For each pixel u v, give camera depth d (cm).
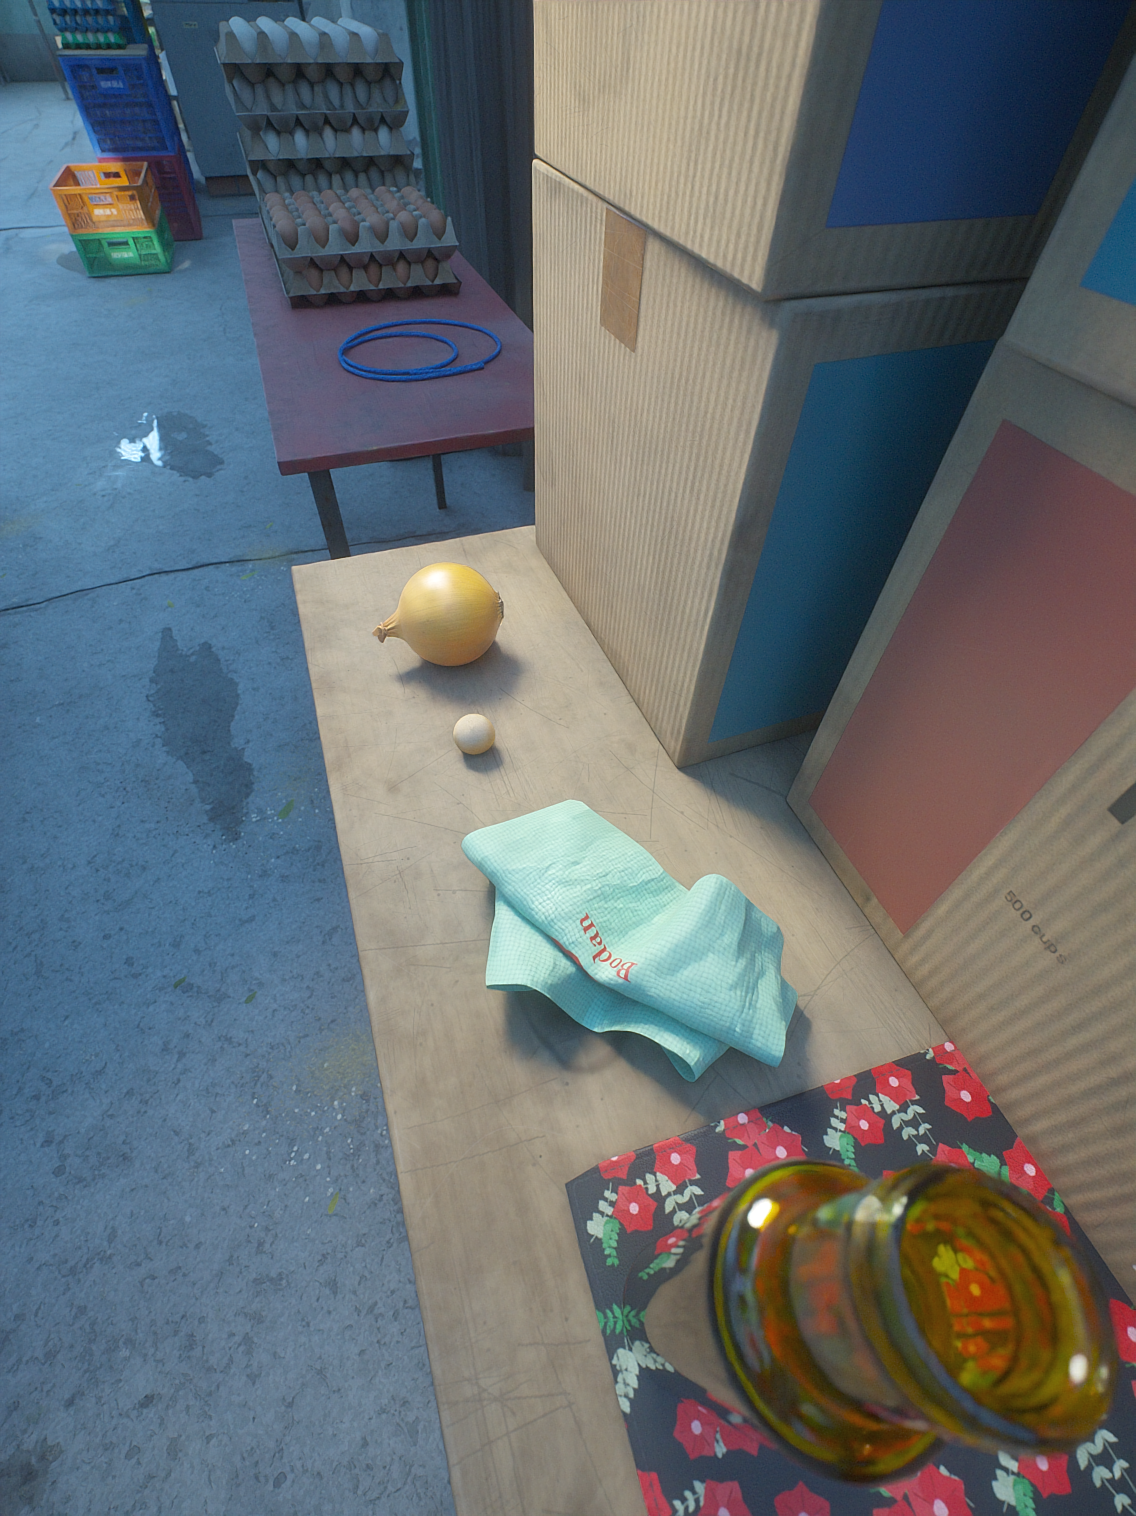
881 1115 31.5
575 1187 29.4
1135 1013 24.2
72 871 127.3
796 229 23.0
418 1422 80.4
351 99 121.0
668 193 28.6
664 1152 30.4
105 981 113.9
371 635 53.6
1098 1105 26.6
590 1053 33.4
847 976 36.2
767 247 23.5
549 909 33.9
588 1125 31.3
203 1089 103.4
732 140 24.0
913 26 19.9
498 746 46.3
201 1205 93.9
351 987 114.1
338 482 223.4
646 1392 25.2
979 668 27.0
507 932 34.4
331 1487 76.8
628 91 29.8
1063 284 19.9
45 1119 100.3
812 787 40.3
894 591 30.4
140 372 278.2
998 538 24.9
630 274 34.2
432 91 308.0
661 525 38.1
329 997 112.9
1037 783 25.8
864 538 35.0
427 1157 30.3
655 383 34.7
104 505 211.2
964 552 26.4
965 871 30.3
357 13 297.5
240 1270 89.3
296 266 108.9
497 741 46.6
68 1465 77.5
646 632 43.9
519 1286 27.4
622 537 43.6
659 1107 31.9
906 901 34.6
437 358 101.4
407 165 130.3
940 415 30.8
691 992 30.9
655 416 35.6
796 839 41.8
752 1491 23.7
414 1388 82.3
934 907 32.8
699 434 32.2
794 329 25.2
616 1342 26.1
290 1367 83.3
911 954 35.3
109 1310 86.4
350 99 121.0
